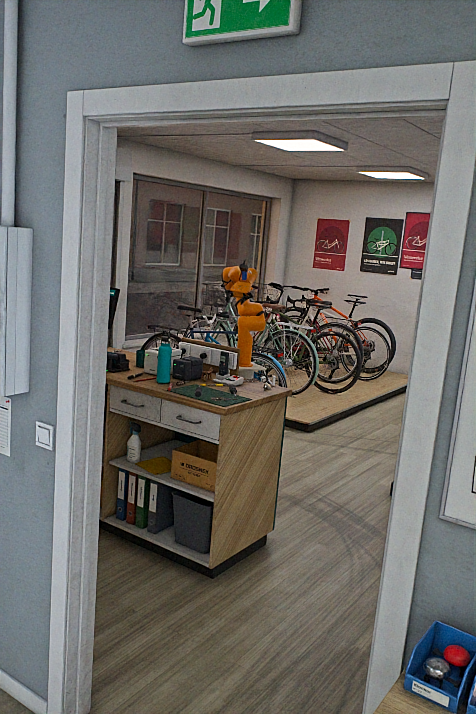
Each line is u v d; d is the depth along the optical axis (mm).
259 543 3703
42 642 2290
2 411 2272
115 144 1995
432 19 1312
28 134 2042
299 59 1487
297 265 9448
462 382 1340
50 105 1971
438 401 1377
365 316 8932
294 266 9478
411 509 1438
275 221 9234
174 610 3046
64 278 2000
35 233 2074
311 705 2500
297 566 3552
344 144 5486
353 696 2569
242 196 8645
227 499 3291
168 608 3058
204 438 3218
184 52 1668
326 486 4748
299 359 7400
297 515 4208
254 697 2517
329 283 9188
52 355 2091
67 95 1907
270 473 3622
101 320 2076
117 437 3675
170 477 3479
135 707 2413
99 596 3109
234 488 3329
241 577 3390
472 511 1362
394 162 6582
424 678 1302
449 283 1337
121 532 3700
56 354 2080
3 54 2068
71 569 2162
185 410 3264
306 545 3805
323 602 3220
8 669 2429
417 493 1426
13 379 2115
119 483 3673
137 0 1737
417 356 1392
